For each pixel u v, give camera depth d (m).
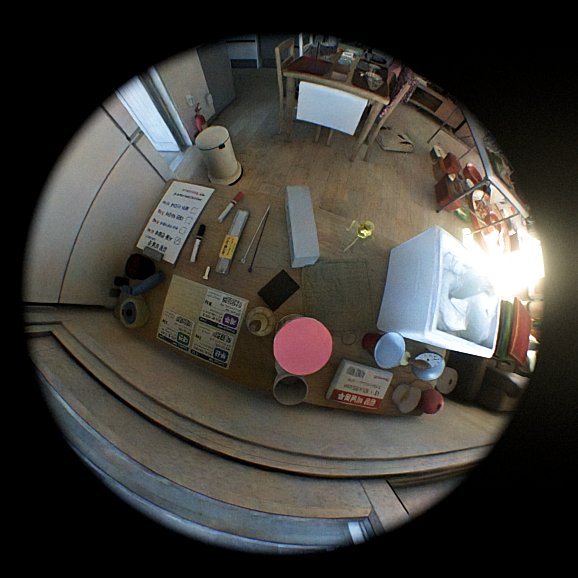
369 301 0.495
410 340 0.489
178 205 0.511
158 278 0.448
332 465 0.234
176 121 1.017
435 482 0.211
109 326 0.427
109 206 0.386
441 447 0.267
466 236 1.344
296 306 0.492
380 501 0.152
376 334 0.423
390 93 0.743
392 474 0.221
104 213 0.378
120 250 0.509
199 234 0.486
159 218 0.506
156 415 0.225
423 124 1.538
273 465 0.214
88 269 0.382
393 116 1.511
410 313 0.345
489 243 1.312
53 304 0.299
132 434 0.167
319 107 0.849
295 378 0.466
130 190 0.443
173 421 0.233
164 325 0.476
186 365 0.473
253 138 1.374
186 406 0.281
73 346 0.233
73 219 0.275
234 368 0.472
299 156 1.356
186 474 0.150
